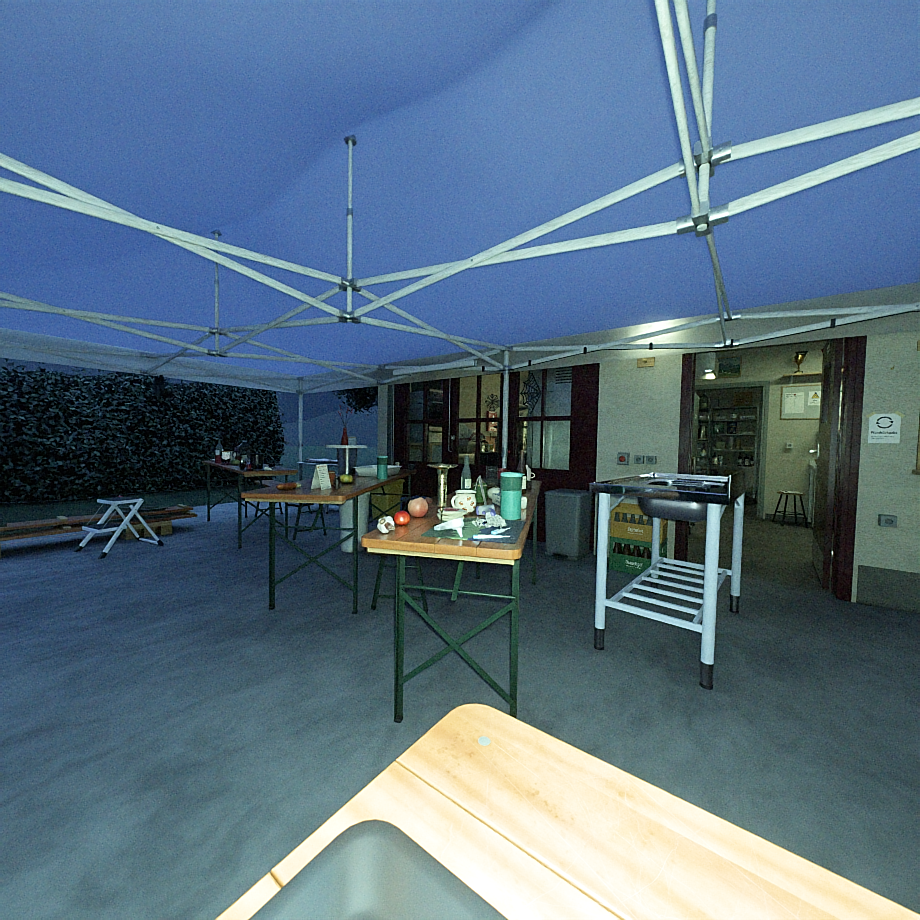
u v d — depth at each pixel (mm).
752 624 2378
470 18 1474
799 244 2279
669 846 293
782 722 1531
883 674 1872
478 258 1867
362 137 2403
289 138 2149
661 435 3457
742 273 2576
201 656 1918
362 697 1633
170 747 1351
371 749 1359
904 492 2603
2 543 3841
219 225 3231
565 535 3658
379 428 5799
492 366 4227
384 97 1890
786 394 5783
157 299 3961
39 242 2660
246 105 1737
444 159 2303
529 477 3114
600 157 2074
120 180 2044
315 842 291
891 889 955
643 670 1868
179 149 1940
